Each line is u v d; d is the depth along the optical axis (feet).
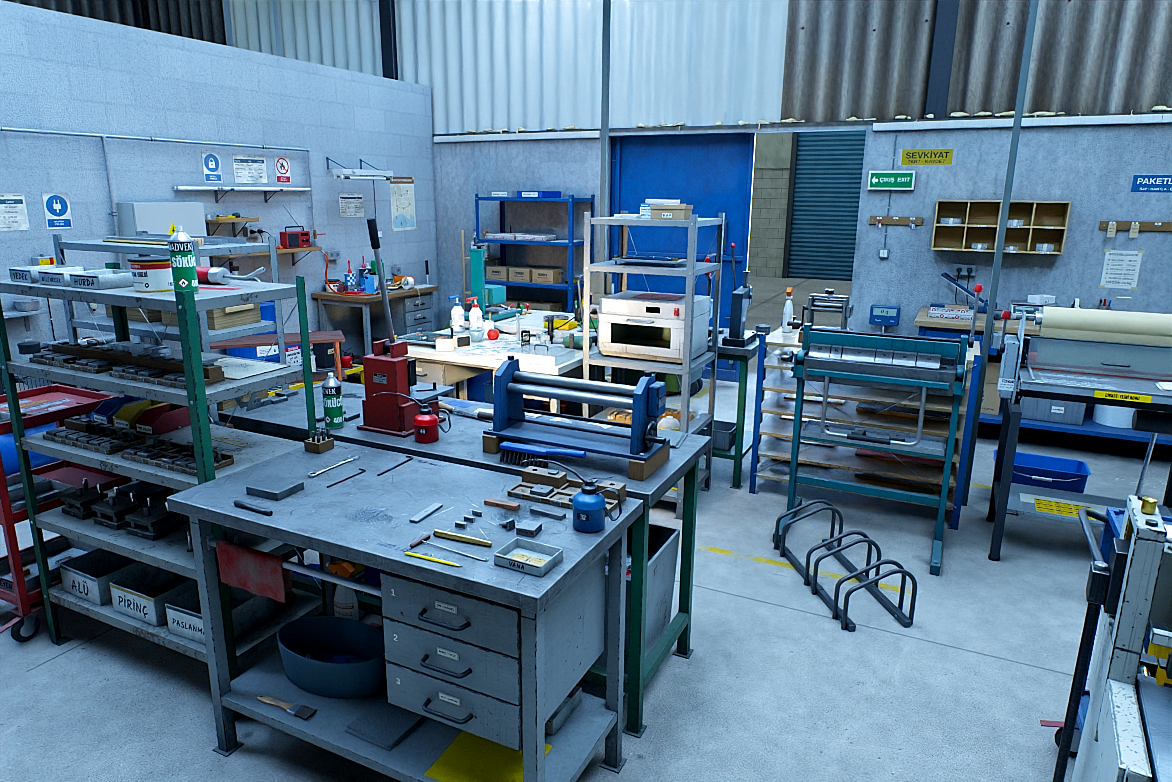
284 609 9.024
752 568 11.629
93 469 10.750
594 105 22.350
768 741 7.956
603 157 14.349
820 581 11.257
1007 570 11.638
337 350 15.495
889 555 12.089
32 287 8.099
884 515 13.597
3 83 13.843
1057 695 8.732
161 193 16.789
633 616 7.730
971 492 14.688
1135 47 16.697
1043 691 8.800
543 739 5.917
